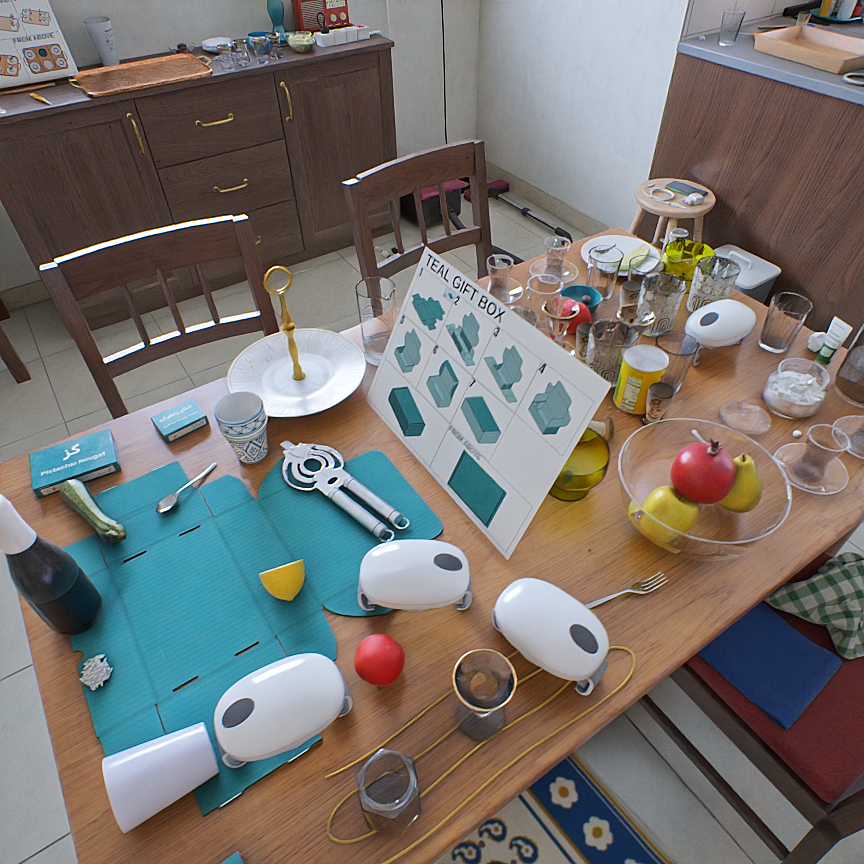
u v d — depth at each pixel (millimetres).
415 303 1054
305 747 753
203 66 2365
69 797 722
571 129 2983
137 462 1088
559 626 754
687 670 1148
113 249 1309
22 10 2168
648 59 2502
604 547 951
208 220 1373
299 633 857
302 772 737
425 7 3012
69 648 849
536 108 3118
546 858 908
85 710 791
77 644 850
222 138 2454
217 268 2756
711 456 880
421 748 753
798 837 1326
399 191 1630
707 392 1194
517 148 3351
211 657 834
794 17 2552
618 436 1115
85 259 1286
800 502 1006
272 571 858
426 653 837
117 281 1352
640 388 1110
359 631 861
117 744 759
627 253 1549
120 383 2399
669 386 1088
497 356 922
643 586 899
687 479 883
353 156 2807
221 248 1413
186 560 942
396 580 806
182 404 1159
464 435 976
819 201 2178
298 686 707
